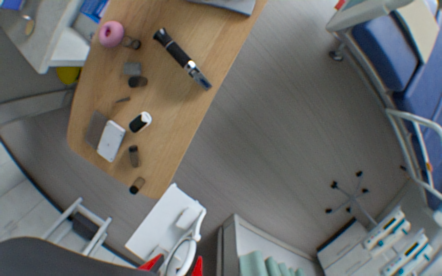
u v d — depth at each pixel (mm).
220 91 1276
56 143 1471
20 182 1437
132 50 422
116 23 370
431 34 418
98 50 421
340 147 1361
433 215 827
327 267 1401
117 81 447
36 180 1666
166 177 527
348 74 1176
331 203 1538
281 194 1512
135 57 427
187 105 461
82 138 504
